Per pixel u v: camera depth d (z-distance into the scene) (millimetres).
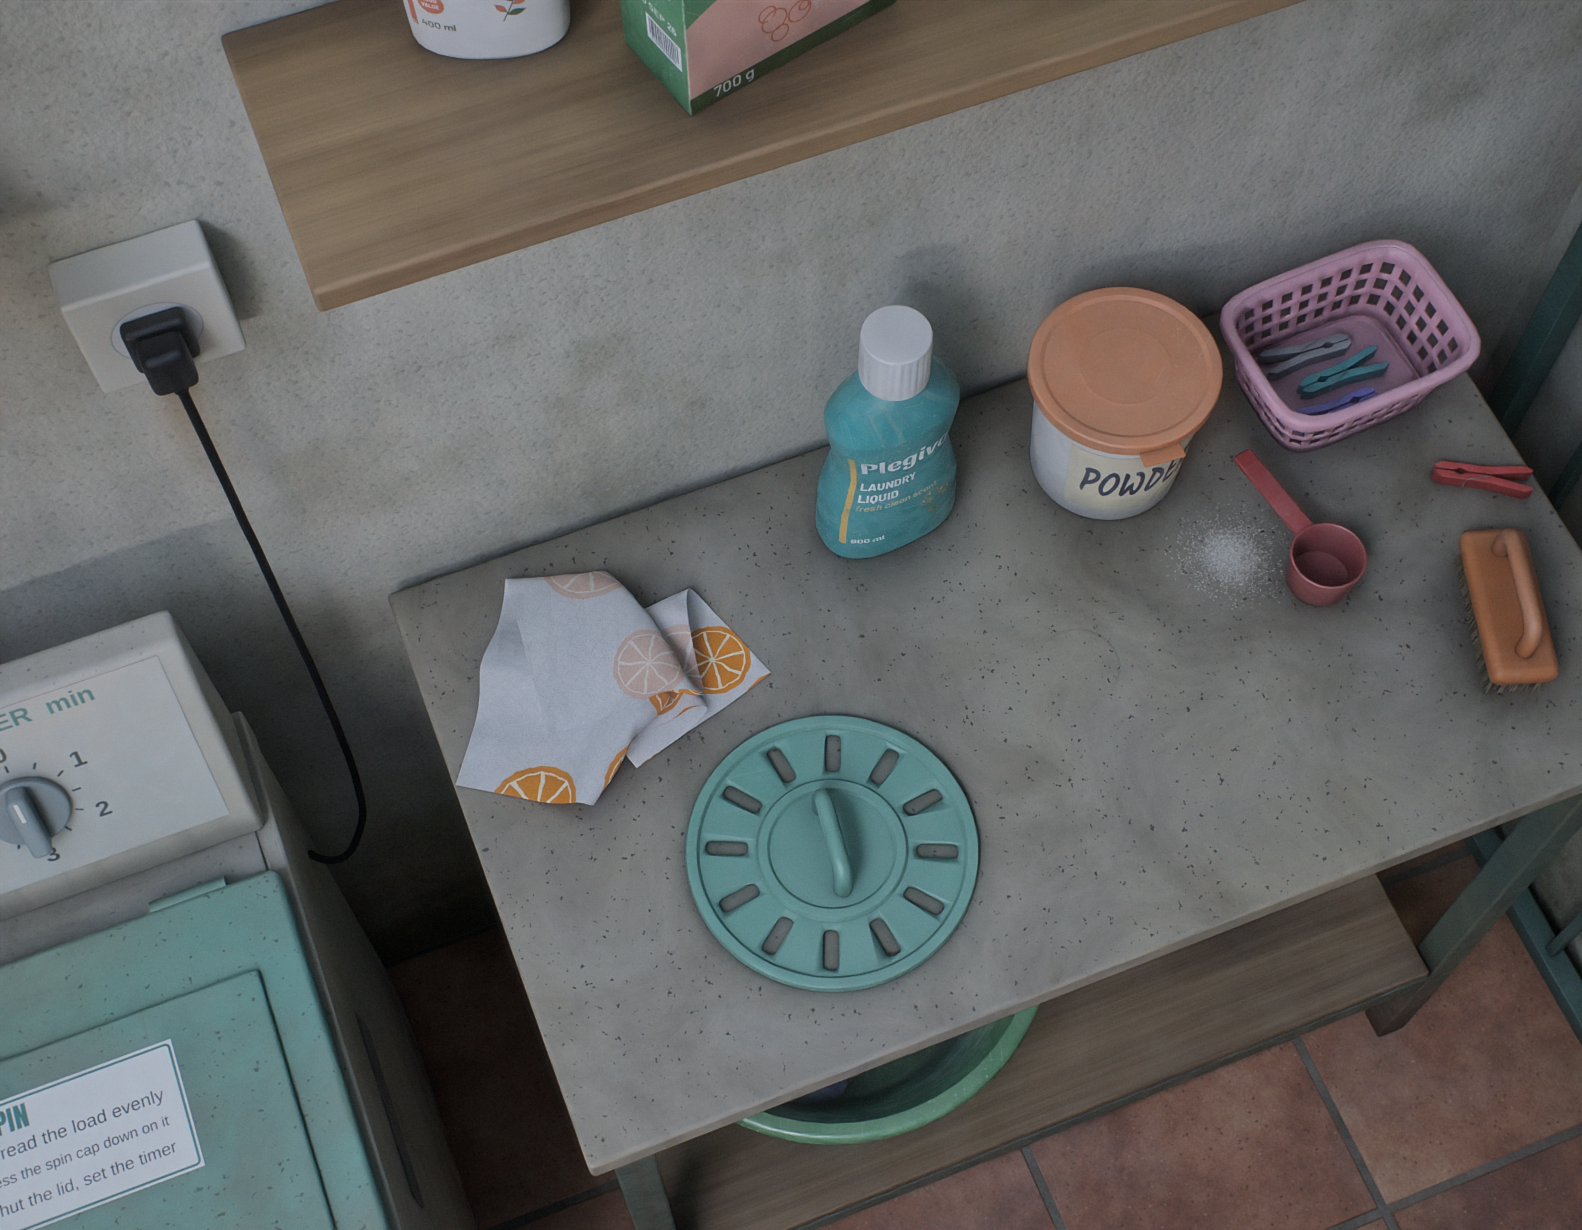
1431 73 1517
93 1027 1364
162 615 1329
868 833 1476
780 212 1371
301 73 1053
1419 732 1512
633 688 1497
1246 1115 2155
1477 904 1849
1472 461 1610
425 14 1027
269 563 1499
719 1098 1401
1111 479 1528
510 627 1549
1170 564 1573
